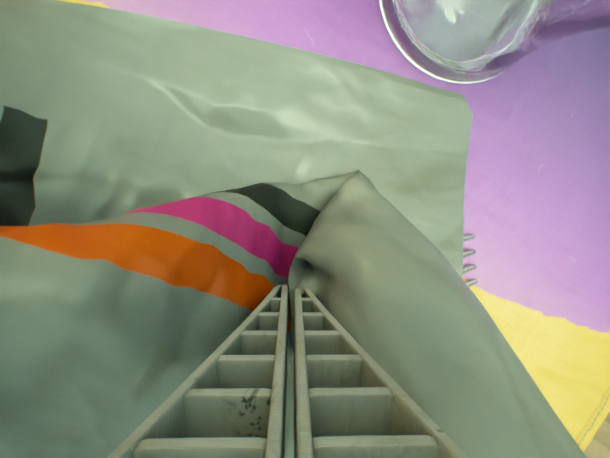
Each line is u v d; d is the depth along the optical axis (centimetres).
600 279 19.1
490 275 18.1
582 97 18.0
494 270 18.1
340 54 16.1
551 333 19.0
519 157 17.8
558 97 17.8
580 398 19.6
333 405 7.0
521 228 18.2
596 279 19.1
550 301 18.8
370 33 16.2
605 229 18.9
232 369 8.3
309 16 15.7
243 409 7.0
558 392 19.4
